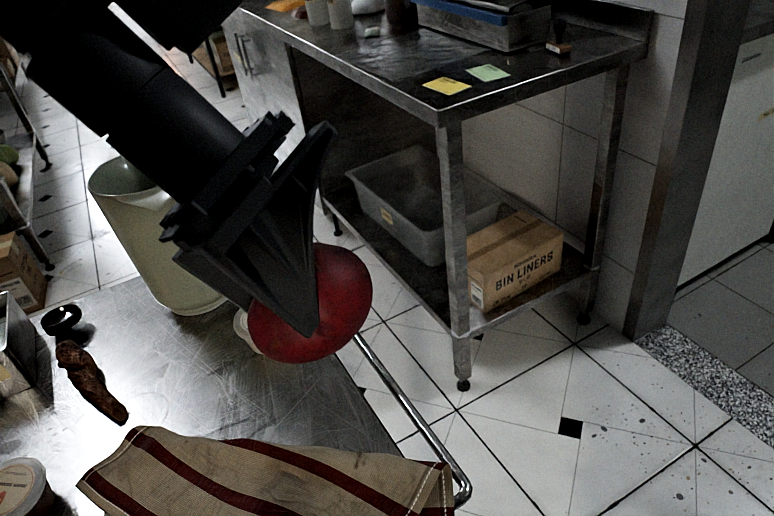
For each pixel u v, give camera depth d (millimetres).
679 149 1257
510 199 1970
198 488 445
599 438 1426
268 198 282
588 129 1486
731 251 1843
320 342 331
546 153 1688
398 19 1564
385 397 1621
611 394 1530
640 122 1319
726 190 1604
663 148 1286
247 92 2587
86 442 502
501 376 1631
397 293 1986
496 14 1182
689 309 1749
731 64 1189
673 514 1242
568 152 1596
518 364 1659
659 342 1655
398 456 440
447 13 1362
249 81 2453
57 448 500
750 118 1466
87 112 276
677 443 1384
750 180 1650
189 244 290
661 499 1275
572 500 1303
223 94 3899
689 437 1393
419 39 1397
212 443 470
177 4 273
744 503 1238
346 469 434
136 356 588
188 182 297
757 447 1343
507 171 1917
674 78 1184
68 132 3783
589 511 1276
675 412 1457
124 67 271
